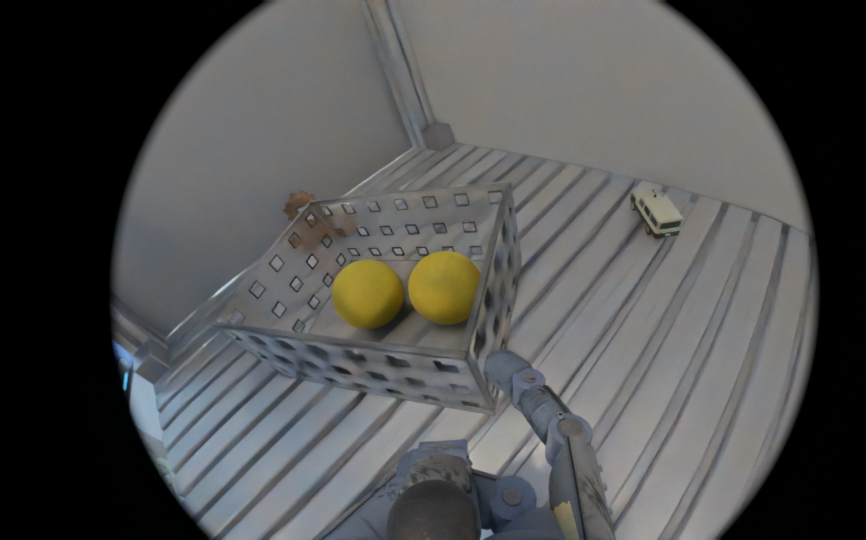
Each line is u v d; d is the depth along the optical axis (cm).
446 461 8.0
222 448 26.0
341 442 24.1
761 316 22.9
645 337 23.5
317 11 36.3
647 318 24.5
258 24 32.0
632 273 27.6
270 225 45.5
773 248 25.2
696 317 23.4
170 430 28.7
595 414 20.9
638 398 20.8
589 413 21.1
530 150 44.7
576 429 11.8
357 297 25.4
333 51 40.7
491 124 46.2
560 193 38.0
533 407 13.5
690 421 18.9
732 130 25.1
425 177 48.8
